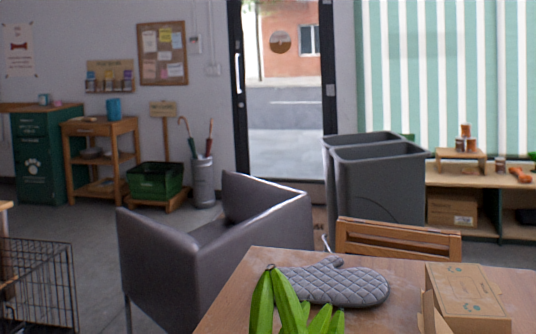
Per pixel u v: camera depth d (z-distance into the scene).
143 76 3.663
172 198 3.311
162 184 3.298
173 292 1.441
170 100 3.623
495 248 2.528
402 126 3.085
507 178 2.614
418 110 3.047
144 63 3.649
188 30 3.522
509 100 2.877
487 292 0.723
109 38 3.741
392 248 1.427
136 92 3.710
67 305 2.140
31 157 3.536
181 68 3.554
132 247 1.659
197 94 3.548
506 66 2.866
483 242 2.610
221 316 0.786
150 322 1.980
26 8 3.970
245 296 0.847
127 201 3.376
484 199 2.945
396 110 3.089
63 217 3.304
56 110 3.546
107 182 3.719
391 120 3.105
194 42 3.487
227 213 2.122
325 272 0.881
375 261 0.961
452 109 2.983
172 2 3.542
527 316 0.745
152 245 1.532
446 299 0.709
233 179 2.158
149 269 1.564
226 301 0.833
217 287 1.399
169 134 3.653
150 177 3.317
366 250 1.389
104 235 2.950
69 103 3.841
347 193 1.891
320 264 0.914
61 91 3.935
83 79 3.855
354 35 3.131
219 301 0.834
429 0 2.970
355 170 1.877
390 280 0.881
